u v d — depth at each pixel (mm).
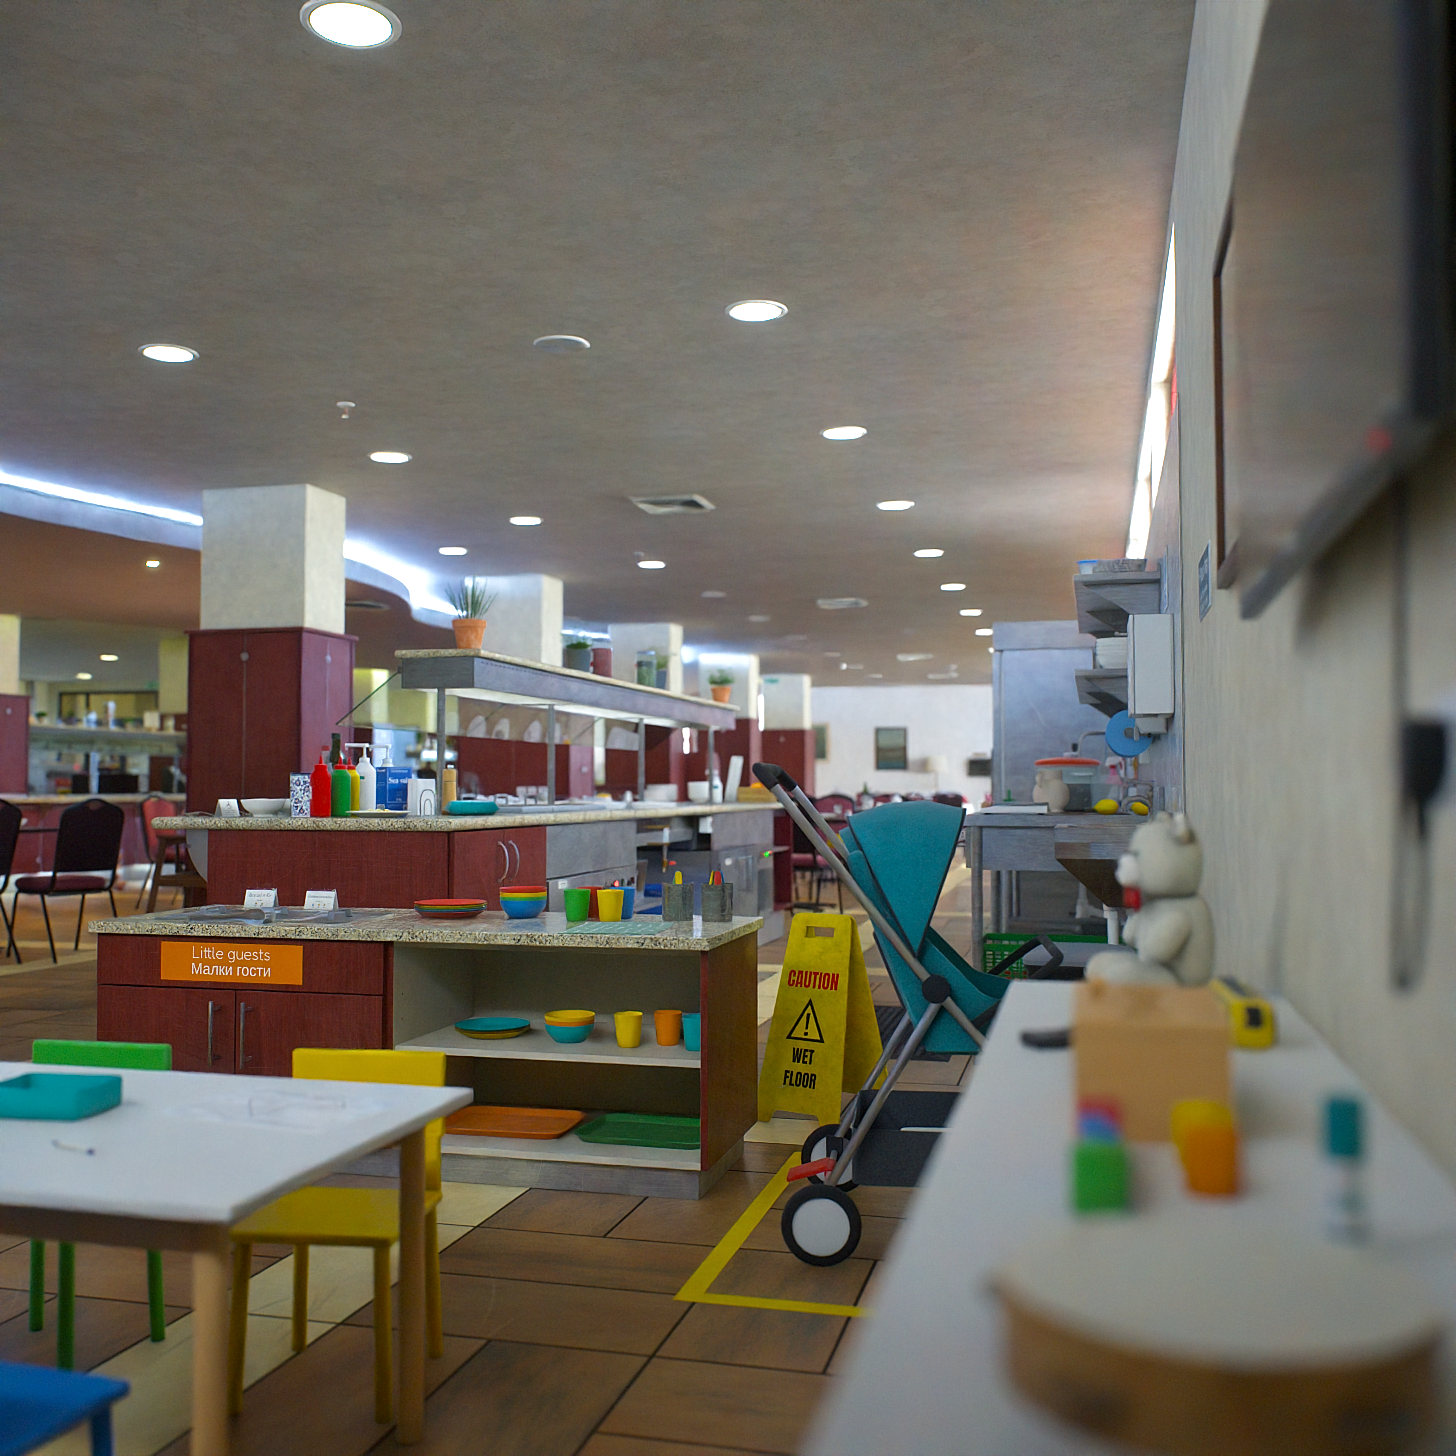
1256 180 1492
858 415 6859
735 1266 2986
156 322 5482
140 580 10930
